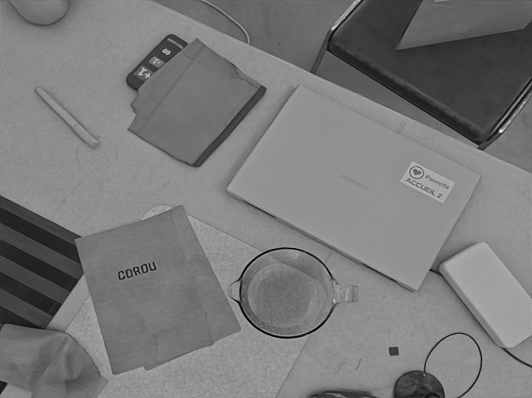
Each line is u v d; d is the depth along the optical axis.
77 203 0.753
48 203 0.752
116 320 0.708
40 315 0.709
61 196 0.755
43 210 0.749
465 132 1.127
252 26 1.670
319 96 0.783
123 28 0.828
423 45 1.148
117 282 0.721
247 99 0.780
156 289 0.720
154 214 0.749
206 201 0.759
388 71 1.132
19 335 0.673
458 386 0.702
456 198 0.748
